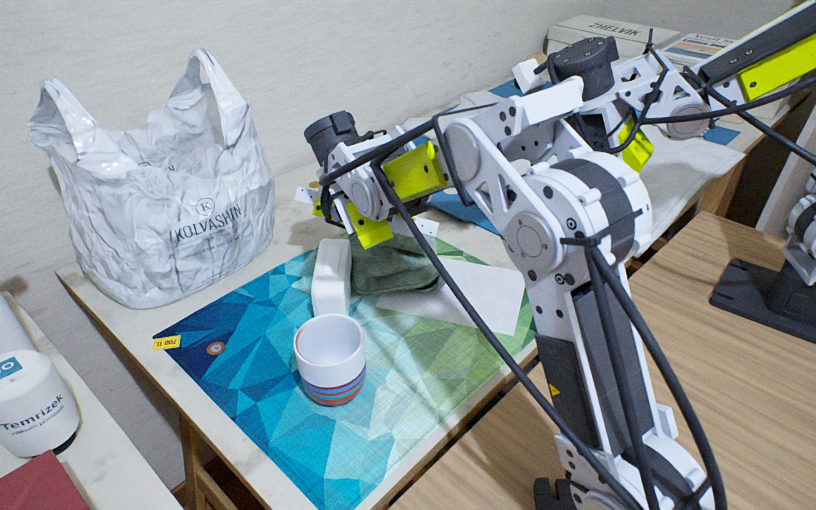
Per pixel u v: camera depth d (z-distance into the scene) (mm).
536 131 427
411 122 1361
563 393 416
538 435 658
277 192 1114
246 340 786
